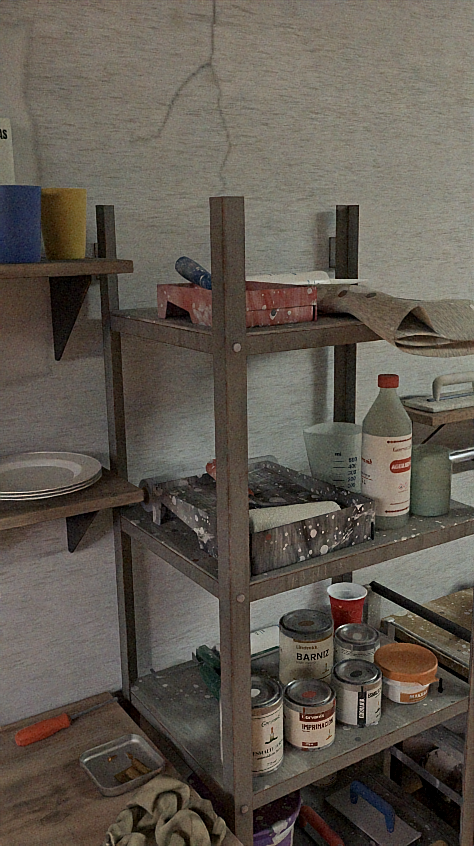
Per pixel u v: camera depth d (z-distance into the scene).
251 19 1.435
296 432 1.667
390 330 1.107
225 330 1.036
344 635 1.565
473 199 1.813
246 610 1.142
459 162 1.769
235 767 1.188
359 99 1.593
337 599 1.609
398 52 1.623
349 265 1.617
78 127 1.306
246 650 1.156
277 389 1.620
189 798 1.188
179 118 1.397
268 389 1.608
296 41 1.492
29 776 1.280
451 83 1.713
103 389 1.417
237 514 1.102
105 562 1.484
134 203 1.382
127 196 1.373
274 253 1.555
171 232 1.430
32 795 1.237
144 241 1.405
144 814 1.181
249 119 1.470
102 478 1.288
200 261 1.472
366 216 1.658
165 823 1.120
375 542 1.276
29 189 1.076
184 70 1.385
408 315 1.191
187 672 1.552
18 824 1.177
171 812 1.143
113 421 1.382
